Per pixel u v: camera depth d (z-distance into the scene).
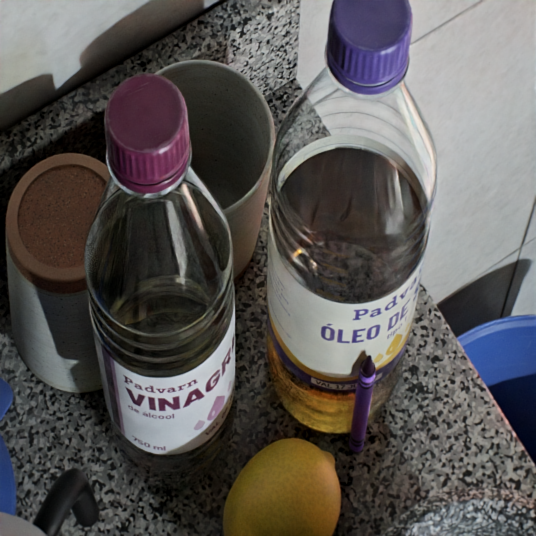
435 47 0.968
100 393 0.758
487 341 1.299
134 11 0.750
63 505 0.570
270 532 0.667
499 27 1.002
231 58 0.790
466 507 0.626
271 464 0.682
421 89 0.999
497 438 0.740
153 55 0.769
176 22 0.778
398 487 0.730
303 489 0.674
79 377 0.745
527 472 0.731
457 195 1.165
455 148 1.099
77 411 0.753
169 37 0.774
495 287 1.372
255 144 0.751
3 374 0.764
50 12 0.711
